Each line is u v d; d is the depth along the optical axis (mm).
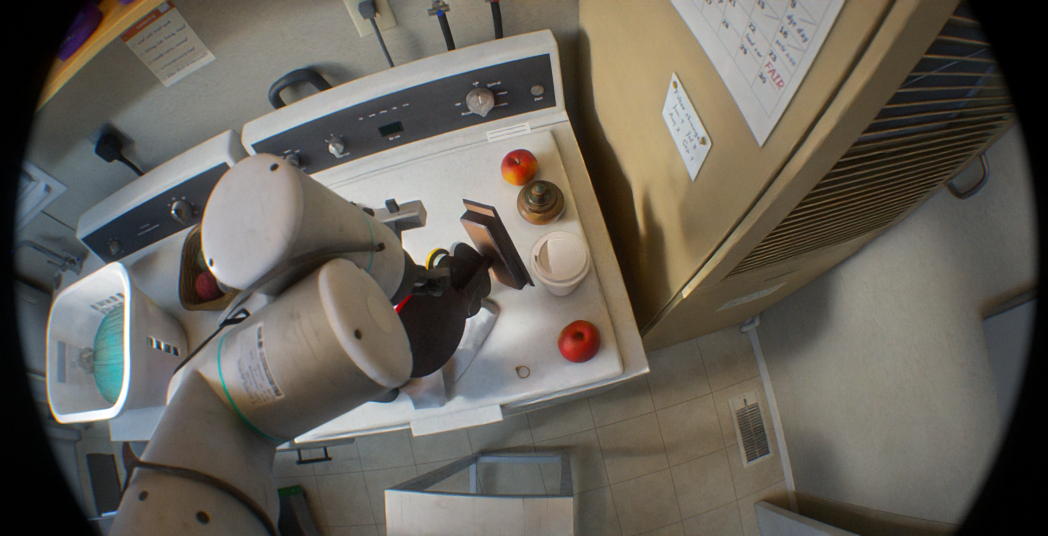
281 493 1347
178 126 813
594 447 1553
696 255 610
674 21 452
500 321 779
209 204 276
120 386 668
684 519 1423
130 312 617
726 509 1416
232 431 240
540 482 1524
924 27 158
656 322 943
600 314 770
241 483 200
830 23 215
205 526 157
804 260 720
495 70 826
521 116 933
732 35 343
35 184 703
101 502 1495
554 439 1575
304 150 868
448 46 842
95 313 747
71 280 1012
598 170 1134
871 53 195
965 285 539
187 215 862
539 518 695
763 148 364
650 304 945
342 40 787
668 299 801
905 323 740
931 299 646
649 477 1495
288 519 1443
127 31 518
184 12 560
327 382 262
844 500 1005
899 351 768
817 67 251
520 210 803
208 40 647
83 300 691
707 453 1501
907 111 401
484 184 869
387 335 299
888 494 783
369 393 280
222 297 773
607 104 864
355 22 752
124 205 798
